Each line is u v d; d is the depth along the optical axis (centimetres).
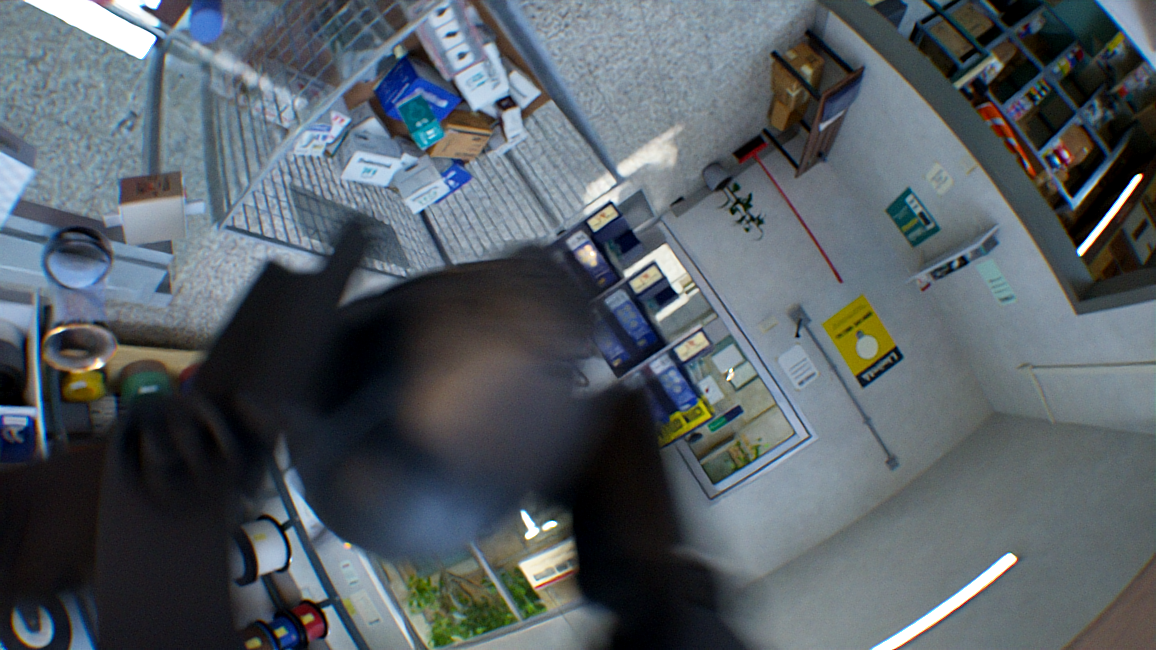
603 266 132.6
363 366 6.6
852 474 300.3
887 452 292.1
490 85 75.0
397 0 43.3
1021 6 268.1
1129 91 189.5
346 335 7.2
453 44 55.7
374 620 402.2
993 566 139.3
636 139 245.9
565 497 8.9
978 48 172.7
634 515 7.3
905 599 171.4
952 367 286.3
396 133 90.3
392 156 80.3
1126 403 121.6
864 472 297.6
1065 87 264.3
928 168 212.7
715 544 323.1
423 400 6.2
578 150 226.3
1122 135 224.2
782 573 292.0
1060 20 231.6
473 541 7.3
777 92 266.9
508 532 7.9
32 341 81.3
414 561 7.7
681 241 364.1
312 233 67.6
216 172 50.0
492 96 77.6
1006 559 135.8
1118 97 215.1
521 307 6.2
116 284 28.5
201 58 58.0
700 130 274.9
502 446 6.5
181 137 97.0
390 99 73.8
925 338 296.5
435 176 90.8
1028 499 159.1
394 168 82.4
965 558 163.4
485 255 269.2
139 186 22.1
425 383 6.3
